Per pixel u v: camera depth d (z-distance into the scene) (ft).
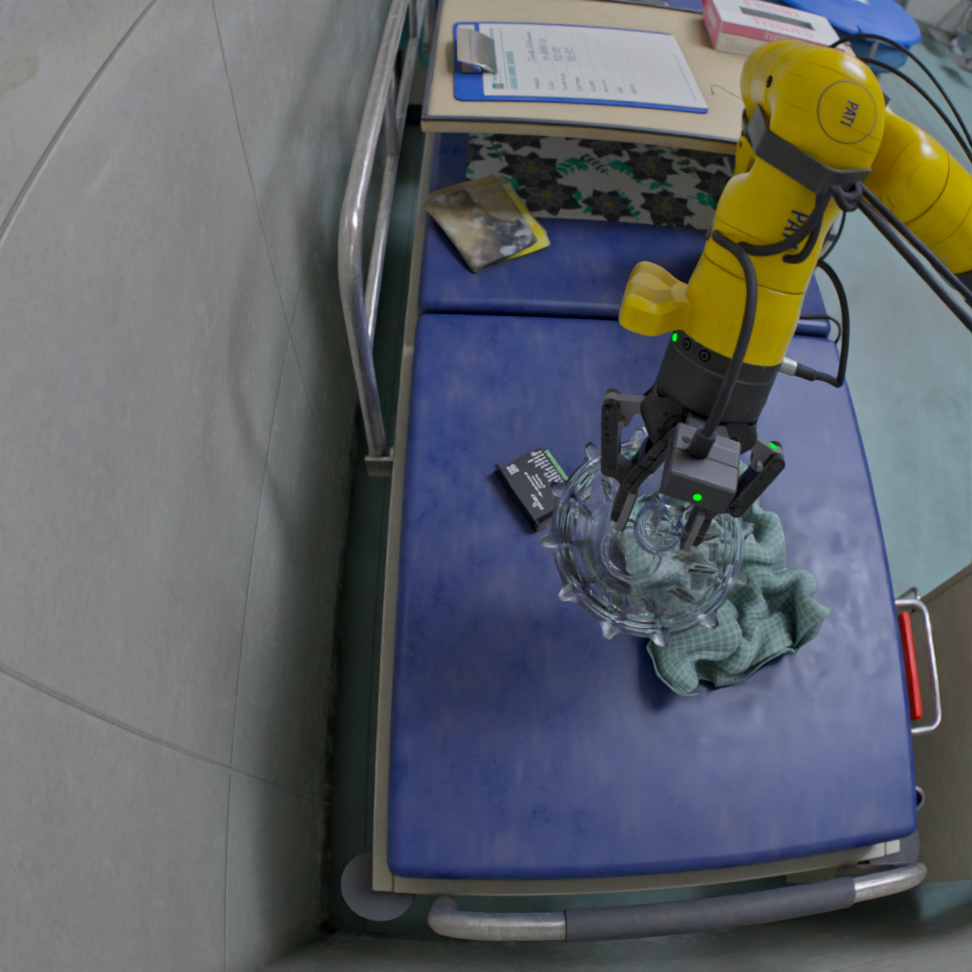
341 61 3.982
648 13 3.369
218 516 2.465
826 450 2.858
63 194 1.265
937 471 5.912
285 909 3.135
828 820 2.200
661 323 1.445
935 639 2.920
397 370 6.104
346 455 5.234
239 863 2.506
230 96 2.193
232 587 2.628
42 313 1.256
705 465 1.427
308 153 3.446
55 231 1.260
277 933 2.936
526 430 2.834
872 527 2.710
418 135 7.540
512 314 3.146
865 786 2.252
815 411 2.942
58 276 1.301
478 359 2.973
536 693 2.392
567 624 2.502
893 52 4.439
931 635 2.752
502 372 2.950
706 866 2.151
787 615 2.468
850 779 2.265
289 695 3.513
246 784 2.698
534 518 2.599
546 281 3.178
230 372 2.540
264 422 3.035
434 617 2.495
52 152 1.186
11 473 1.183
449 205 3.298
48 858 1.183
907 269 7.058
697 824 2.202
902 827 2.178
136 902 1.565
